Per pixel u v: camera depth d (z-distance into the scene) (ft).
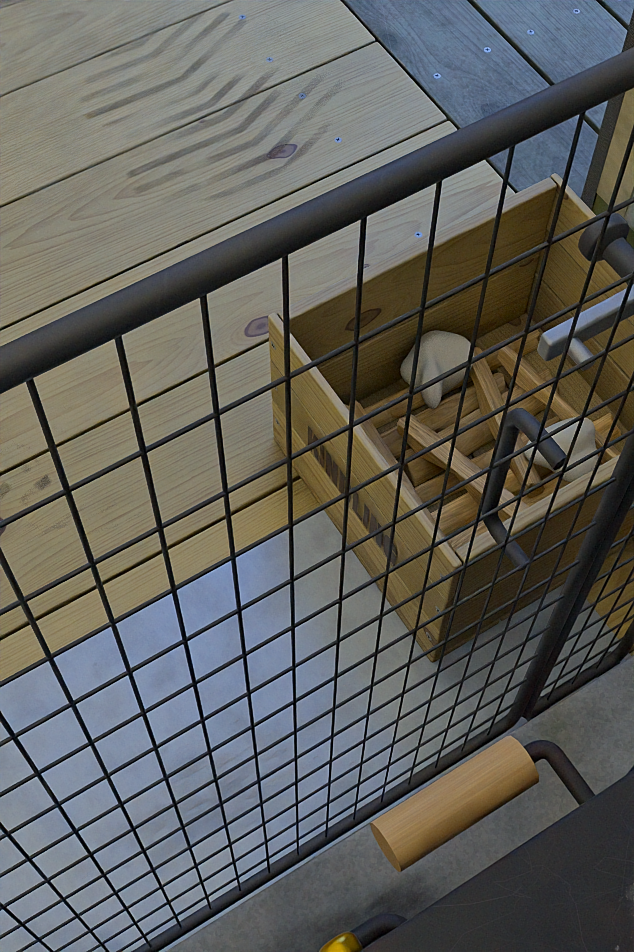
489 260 1.375
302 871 2.764
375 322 3.711
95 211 4.471
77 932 3.294
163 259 4.370
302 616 3.727
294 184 4.540
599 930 1.234
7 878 3.358
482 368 3.947
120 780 3.487
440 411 3.960
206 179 4.547
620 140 3.731
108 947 3.276
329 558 1.794
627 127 3.672
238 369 4.154
